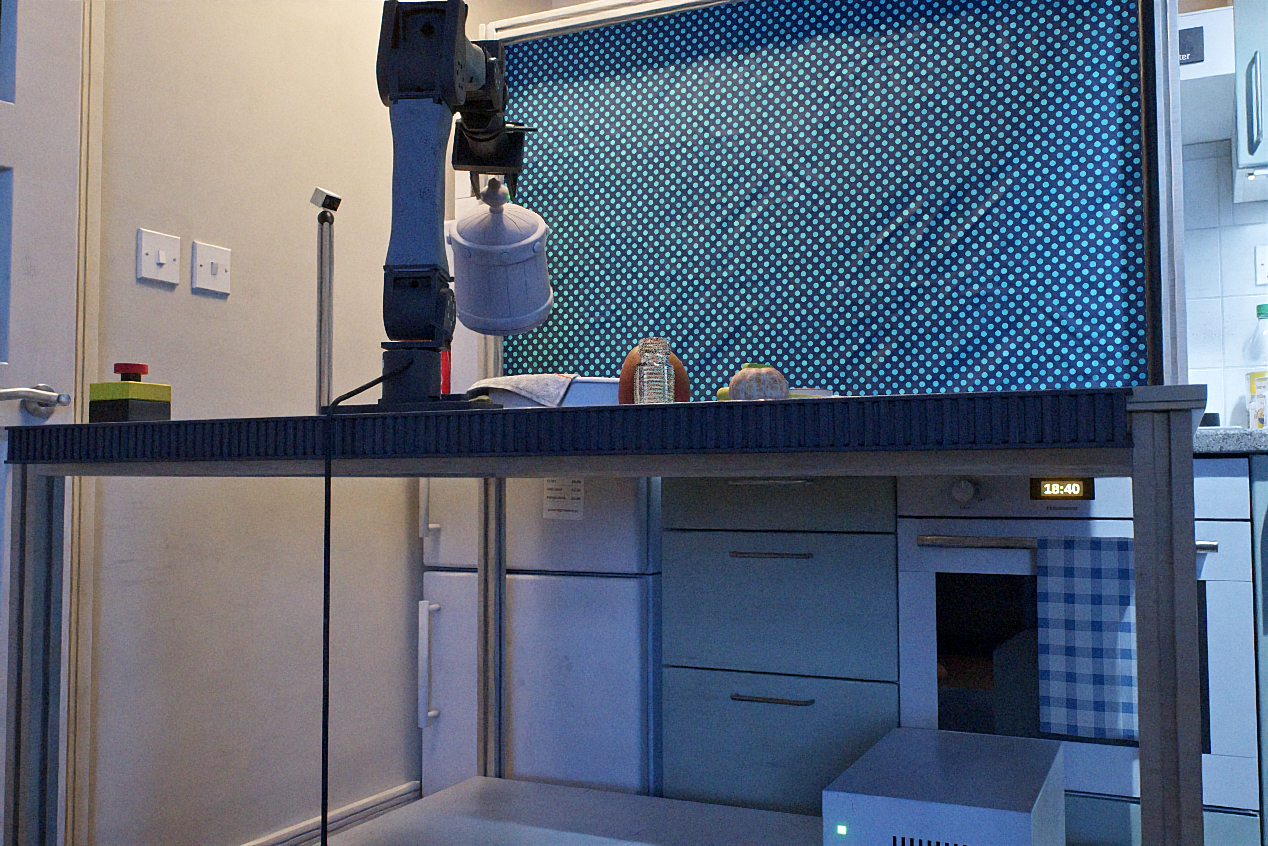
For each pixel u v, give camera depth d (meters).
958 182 2.054
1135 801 2.025
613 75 2.354
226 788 2.142
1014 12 2.026
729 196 2.236
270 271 2.279
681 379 1.649
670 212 2.287
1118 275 1.936
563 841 1.917
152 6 2.039
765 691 2.321
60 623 1.439
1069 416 0.880
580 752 2.442
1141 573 0.890
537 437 1.075
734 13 2.249
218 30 2.174
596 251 2.352
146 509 1.998
